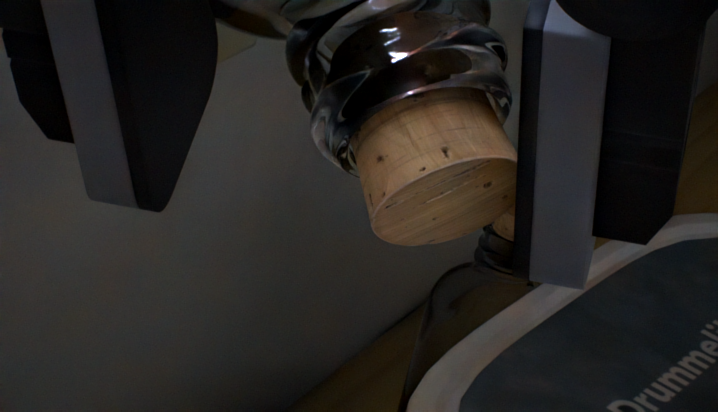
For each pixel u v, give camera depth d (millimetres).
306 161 583
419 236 184
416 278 711
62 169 464
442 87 177
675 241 556
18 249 462
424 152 174
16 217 455
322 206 608
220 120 524
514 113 726
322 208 609
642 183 172
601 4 146
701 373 498
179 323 556
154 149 184
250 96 533
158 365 556
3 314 469
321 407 647
